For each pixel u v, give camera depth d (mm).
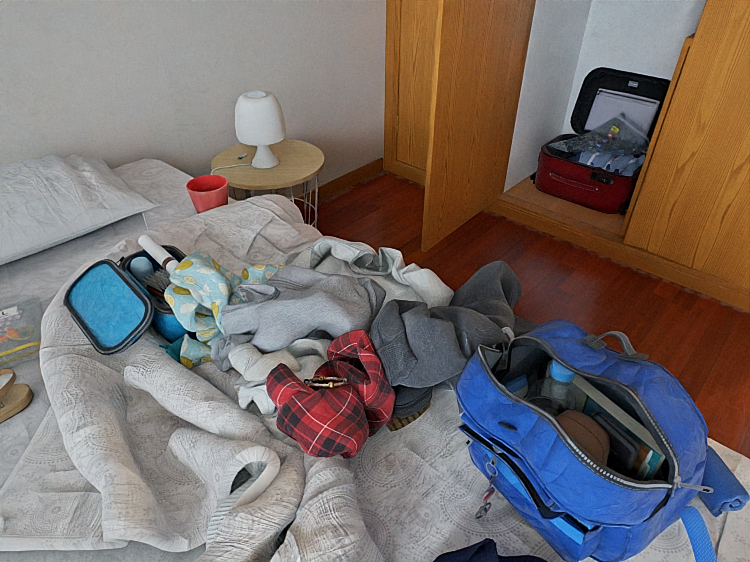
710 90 1695
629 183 2215
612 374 650
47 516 745
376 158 2775
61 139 1596
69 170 1344
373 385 781
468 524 745
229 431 767
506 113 2143
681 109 1774
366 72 2458
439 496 779
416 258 2170
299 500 651
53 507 757
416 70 2424
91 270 1057
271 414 797
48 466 810
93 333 960
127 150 1761
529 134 2427
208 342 960
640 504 572
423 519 752
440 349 753
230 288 951
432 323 755
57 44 1489
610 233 2188
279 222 1328
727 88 1662
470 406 661
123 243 1191
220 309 906
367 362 799
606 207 2287
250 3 1878
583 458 548
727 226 1840
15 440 873
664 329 1828
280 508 630
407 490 787
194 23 1756
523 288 2011
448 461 826
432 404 917
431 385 787
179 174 1665
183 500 775
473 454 773
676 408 615
